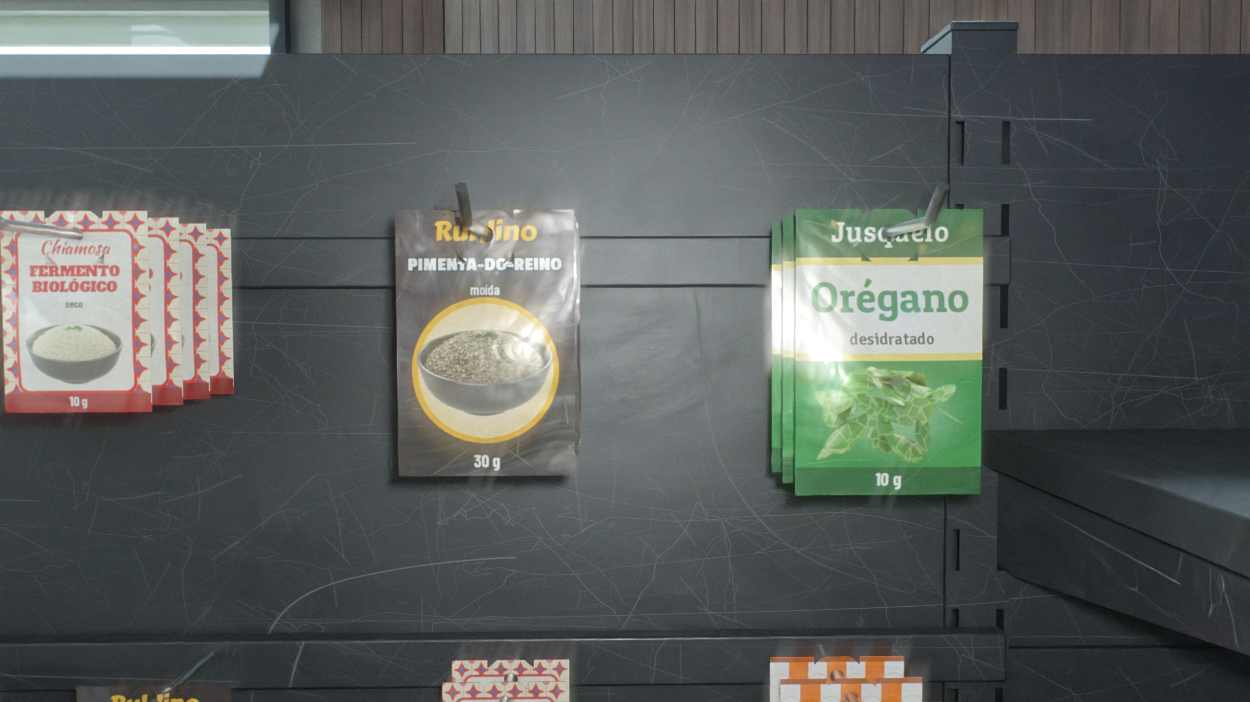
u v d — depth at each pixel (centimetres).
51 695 63.8
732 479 63.9
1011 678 64.8
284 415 63.2
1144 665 64.9
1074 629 64.7
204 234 53.0
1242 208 63.7
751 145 63.0
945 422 46.7
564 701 54.5
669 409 63.6
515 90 62.6
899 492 47.4
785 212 63.2
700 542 64.1
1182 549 43.3
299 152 62.5
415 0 482.3
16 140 62.2
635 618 64.2
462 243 46.5
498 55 62.5
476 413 46.4
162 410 63.1
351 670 62.0
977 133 62.9
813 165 63.1
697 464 63.8
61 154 62.3
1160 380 64.1
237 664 61.9
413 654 62.0
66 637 62.6
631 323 63.3
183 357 53.2
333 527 63.6
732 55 62.7
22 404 46.5
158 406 63.1
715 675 62.4
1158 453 53.2
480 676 57.8
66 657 61.7
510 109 62.6
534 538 63.9
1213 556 39.4
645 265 61.2
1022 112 63.2
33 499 63.2
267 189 62.6
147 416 63.1
